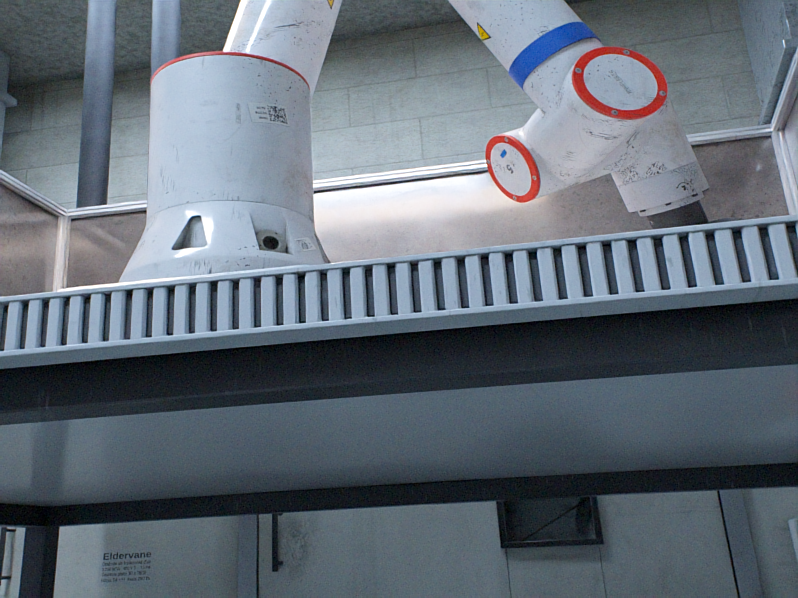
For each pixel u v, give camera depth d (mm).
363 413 898
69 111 3714
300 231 644
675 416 1005
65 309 549
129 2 3279
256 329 515
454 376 526
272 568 1971
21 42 3500
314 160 3395
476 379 537
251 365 552
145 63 3669
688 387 827
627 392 841
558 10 783
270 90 674
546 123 805
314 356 546
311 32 889
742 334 499
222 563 2041
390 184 2035
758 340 497
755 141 1895
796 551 1787
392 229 1996
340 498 1758
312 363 545
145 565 2076
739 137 1898
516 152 856
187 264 596
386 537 1984
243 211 626
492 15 792
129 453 1116
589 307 490
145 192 3503
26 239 2028
